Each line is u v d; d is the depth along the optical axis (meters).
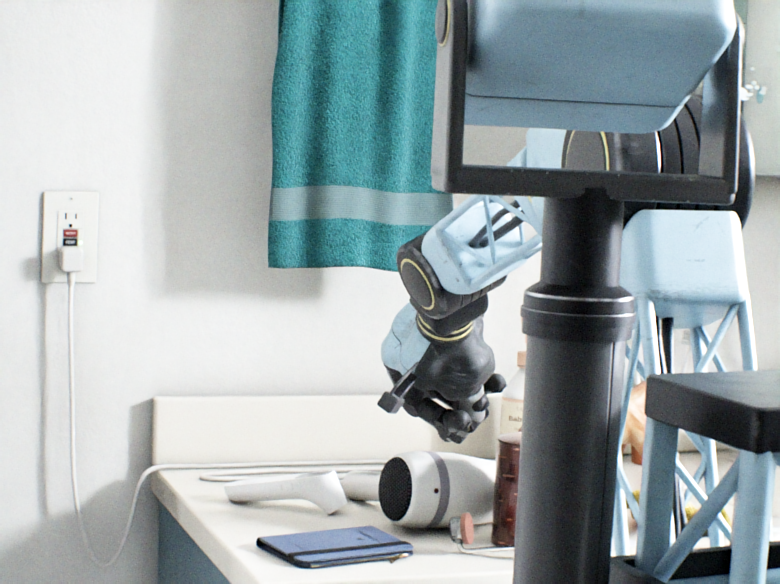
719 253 1.176
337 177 2.120
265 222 2.199
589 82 0.891
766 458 0.849
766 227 2.438
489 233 1.487
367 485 2.009
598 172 0.874
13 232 2.096
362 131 2.128
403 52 2.122
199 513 1.941
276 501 2.020
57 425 2.143
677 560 0.923
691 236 1.173
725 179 0.884
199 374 2.195
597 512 0.889
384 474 1.913
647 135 1.169
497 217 1.496
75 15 2.089
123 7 2.107
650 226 1.166
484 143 2.283
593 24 0.832
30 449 2.135
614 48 0.855
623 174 0.876
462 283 1.575
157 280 2.163
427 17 2.140
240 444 2.200
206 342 2.193
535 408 0.889
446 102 0.860
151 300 2.163
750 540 0.854
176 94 2.142
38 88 2.085
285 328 2.225
